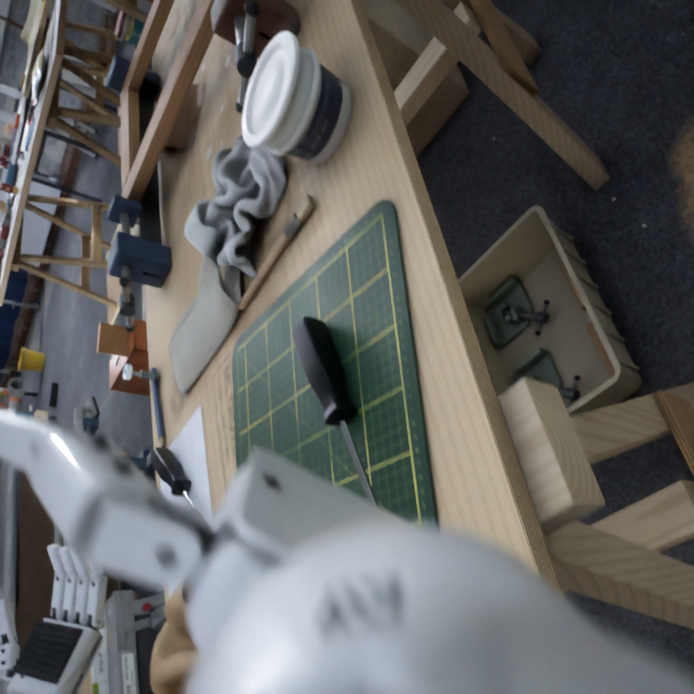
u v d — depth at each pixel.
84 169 6.014
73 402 5.217
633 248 1.099
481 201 1.421
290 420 0.531
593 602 1.106
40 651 0.573
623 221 1.120
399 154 0.443
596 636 0.056
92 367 4.701
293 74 0.449
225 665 0.070
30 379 7.841
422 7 0.891
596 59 1.193
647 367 1.061
